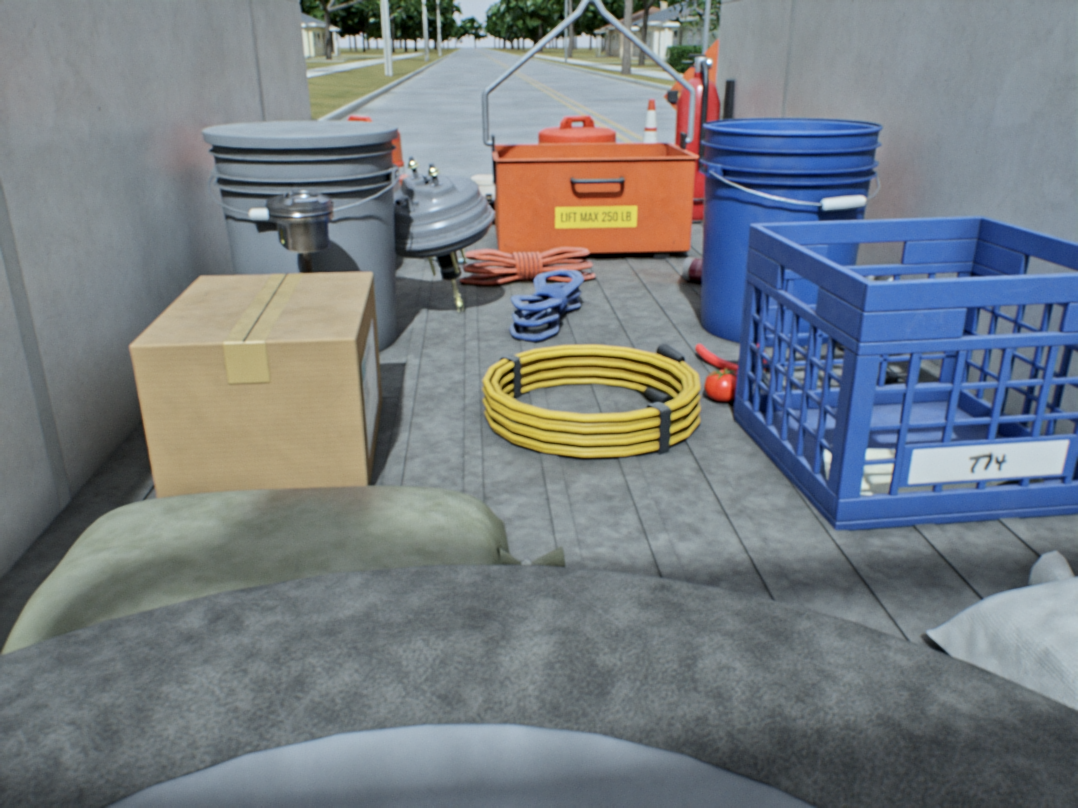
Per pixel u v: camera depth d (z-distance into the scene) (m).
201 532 0.811
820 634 0.470
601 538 0.989
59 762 0.395
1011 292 0.923
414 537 0.804
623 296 1.944
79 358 1.115
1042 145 1.229
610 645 0.456
